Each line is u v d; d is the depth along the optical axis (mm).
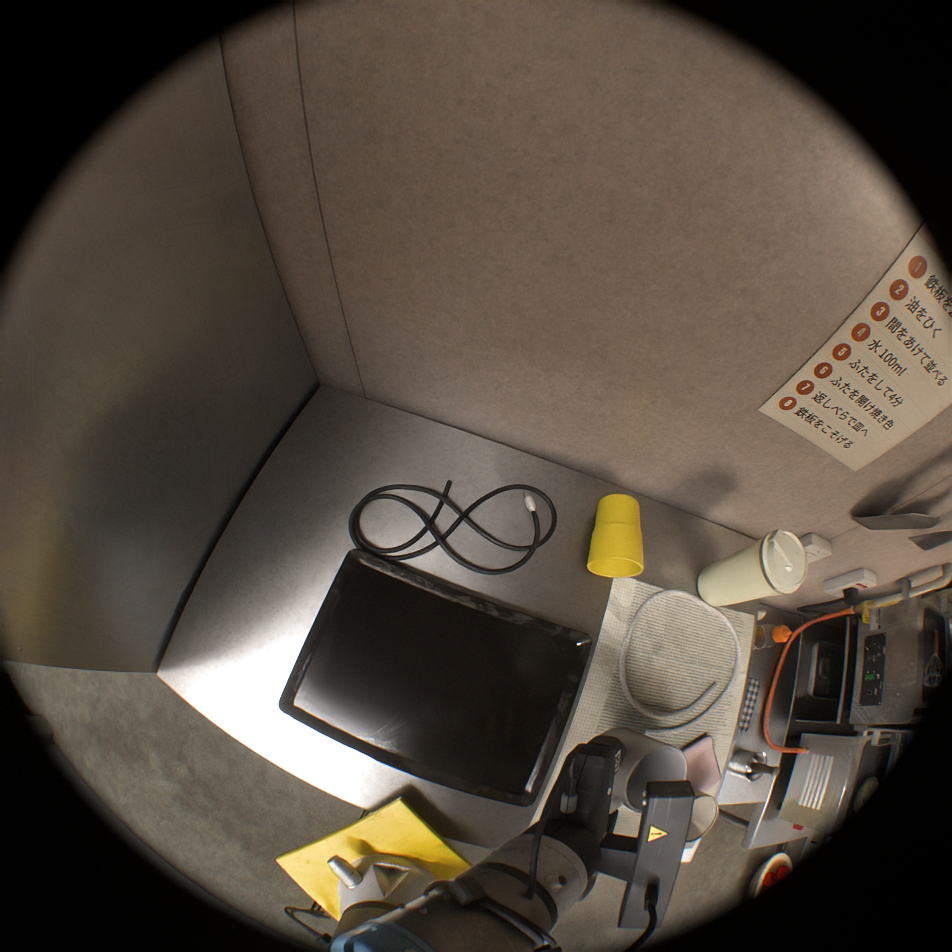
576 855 120
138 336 242
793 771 491
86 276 157
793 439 328
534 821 314
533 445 560
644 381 369
